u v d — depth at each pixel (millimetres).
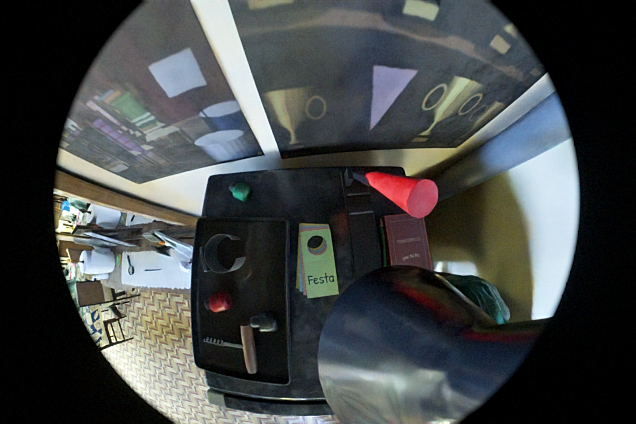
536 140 160
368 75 170
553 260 171
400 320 51
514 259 294
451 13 79
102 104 96
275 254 245
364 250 242
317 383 175
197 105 167
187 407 902
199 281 223
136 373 942
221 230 255
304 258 242
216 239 232
